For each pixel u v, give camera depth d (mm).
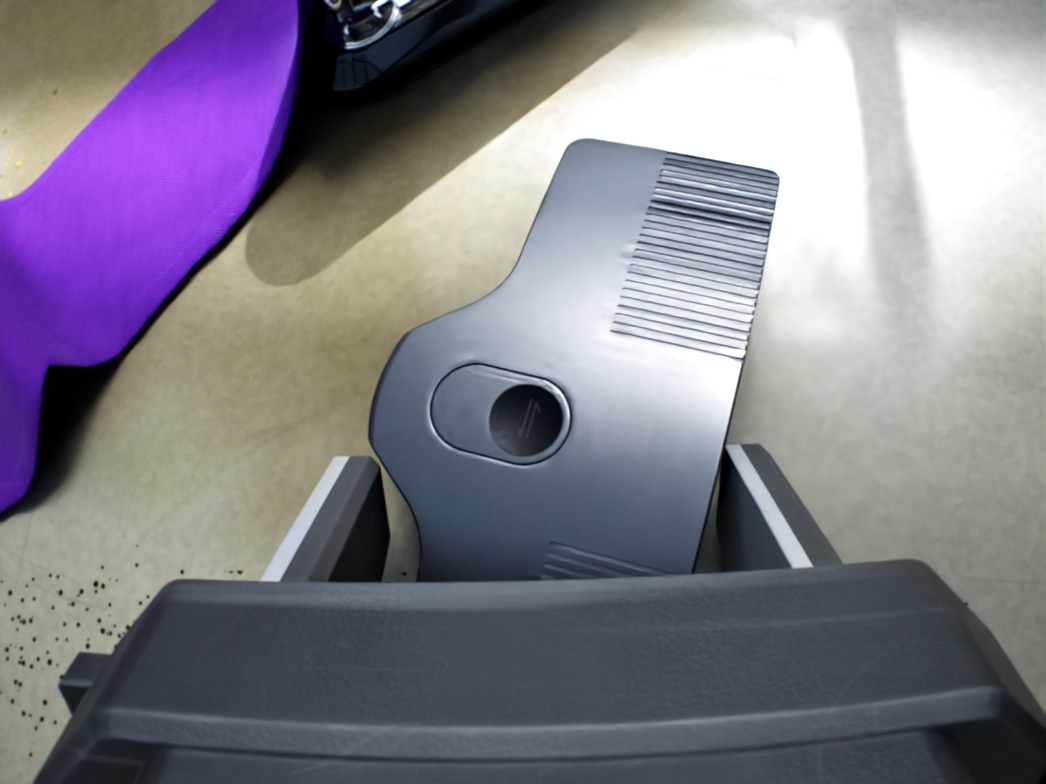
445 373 150
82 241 217
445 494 143
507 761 67
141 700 70
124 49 246
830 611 80
